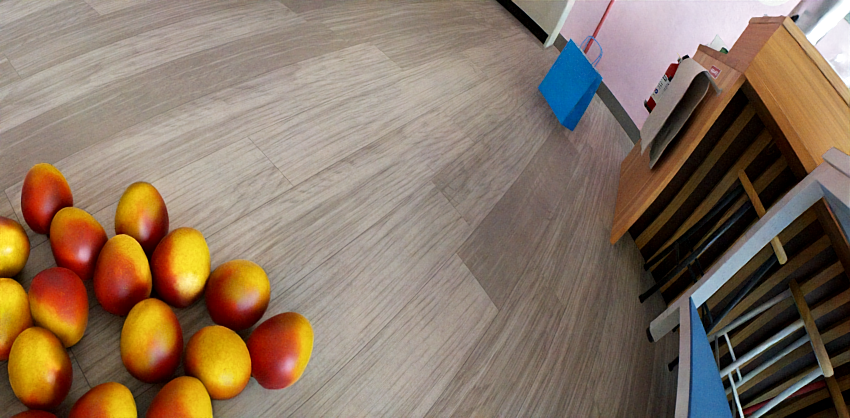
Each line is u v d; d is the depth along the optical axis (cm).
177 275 58.2
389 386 60.7
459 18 130.0
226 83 90.8
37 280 57.4
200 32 100.9
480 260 72.3
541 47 141.4
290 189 77.0
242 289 56.1
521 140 94.1
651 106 70.0
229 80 91.4
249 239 71.6
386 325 65.3
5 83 90.2
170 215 73.3
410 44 109.6
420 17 121.9
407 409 59.1
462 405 59.2
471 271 71.0
